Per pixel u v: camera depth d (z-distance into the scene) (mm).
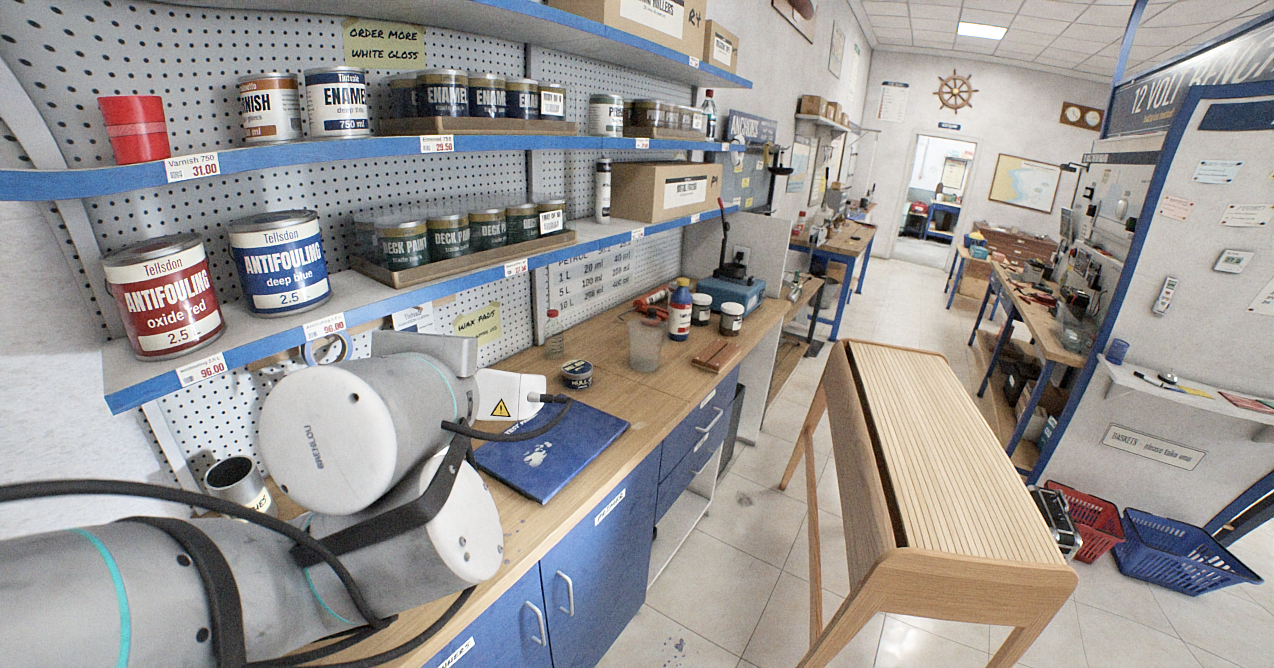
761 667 1362
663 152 1927
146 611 135
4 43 406
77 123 460
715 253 2241
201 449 737
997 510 920
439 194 1087
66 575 120
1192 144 1192
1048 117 5018
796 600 1609
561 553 888
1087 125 4714
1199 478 1450
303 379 243
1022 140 5337
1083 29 3220
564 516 866
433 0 703
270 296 649
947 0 3633
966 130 5741
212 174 478
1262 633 1264
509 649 814
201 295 546
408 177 1002
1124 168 2145
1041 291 2843
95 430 560
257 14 619
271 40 659
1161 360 1456
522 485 911
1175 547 1520
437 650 620
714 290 1868
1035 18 3368
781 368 3103
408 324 1045
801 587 1664
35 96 427
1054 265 3247
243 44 620
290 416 241
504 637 787
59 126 448
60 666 110
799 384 3168
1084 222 2758
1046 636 1323
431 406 317
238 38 609
